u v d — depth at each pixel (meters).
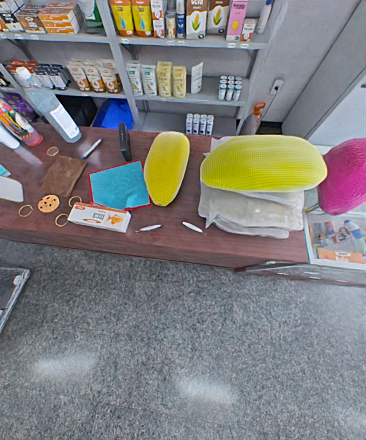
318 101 1.348
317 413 1.031
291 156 0.381
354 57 1.061
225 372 1.114
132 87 1.417
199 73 1.353
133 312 1.259
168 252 0.866
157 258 1.254
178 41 1.090
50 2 1.127
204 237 0.541
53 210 0.588
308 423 1.015
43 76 1.428
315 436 0.993
